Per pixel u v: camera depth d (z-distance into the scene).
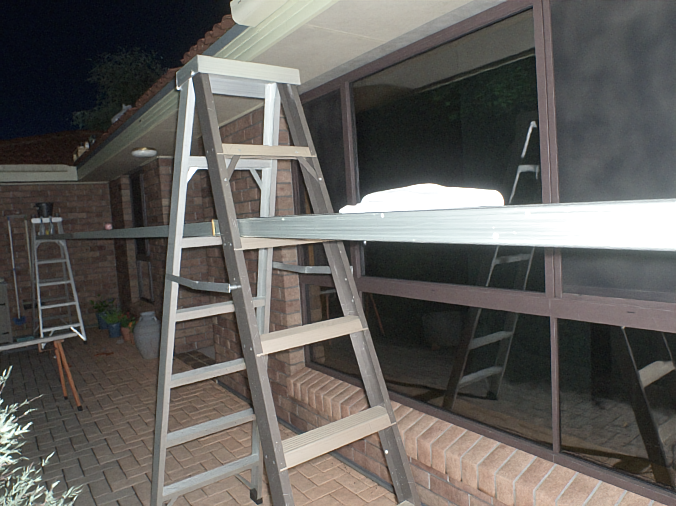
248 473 2.742
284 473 1.209
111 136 4.728
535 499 1.737
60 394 4.279
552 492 1.702
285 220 1.154
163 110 3.323
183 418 3.596
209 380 4.453
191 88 1.542
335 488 2.532
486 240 0.694
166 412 1.908
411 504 1.430
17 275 6.745
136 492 2.597
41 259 6.924
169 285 1.757
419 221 0.800
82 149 6.167
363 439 2.641
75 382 4.609
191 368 4.870
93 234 3.357
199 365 4.834
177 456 2.992
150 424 3.512
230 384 4.110
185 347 5.395
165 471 2.818
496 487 1.876
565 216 0.596
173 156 5.262
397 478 1.472
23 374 4.971
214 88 1.674
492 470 1.892
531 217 0.634
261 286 2.067
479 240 0.704
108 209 7.449
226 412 3.665
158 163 5.206
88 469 2.874
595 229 0.567
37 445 3.249
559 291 1.757
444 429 2.220
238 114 3.472
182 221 1.679
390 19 1.940
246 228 1.331
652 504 1.531
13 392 4.408
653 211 0.514
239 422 2.170
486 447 2.024
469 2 1.836
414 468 2.311
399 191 0.888
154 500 2.060
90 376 4.781
